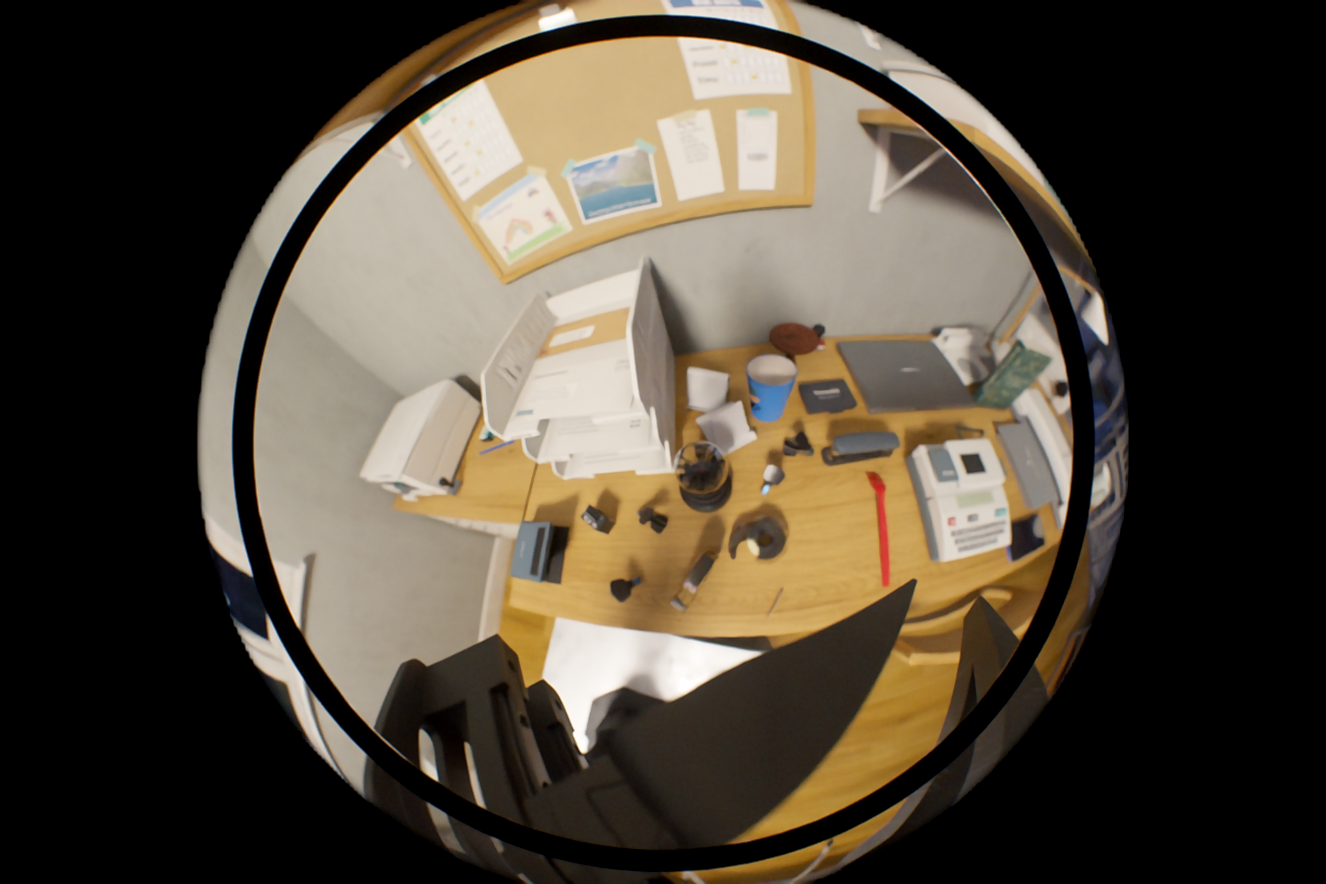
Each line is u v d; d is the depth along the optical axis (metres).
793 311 0.508
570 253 0.393
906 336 0.479
